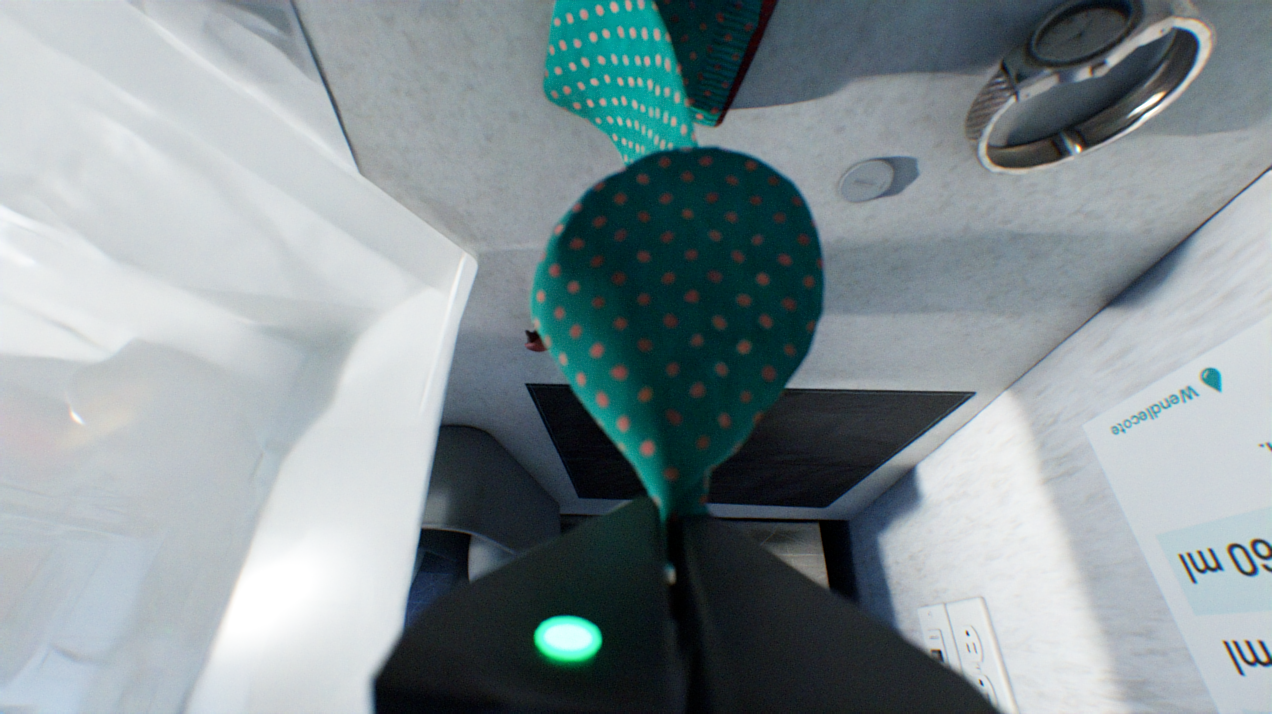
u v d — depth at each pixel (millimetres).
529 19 175
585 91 181
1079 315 302
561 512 854
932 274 278
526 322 344
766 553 74
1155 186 220
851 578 795
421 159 230
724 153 110
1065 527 332
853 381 390
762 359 95
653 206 104
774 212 105
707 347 93
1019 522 378
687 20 169
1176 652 257
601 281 100
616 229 103
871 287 290
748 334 96
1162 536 262
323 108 209
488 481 507
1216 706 237
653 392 90
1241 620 225
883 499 650
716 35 170
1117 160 210
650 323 95
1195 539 245
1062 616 337
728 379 92
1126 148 205
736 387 92
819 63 182
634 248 101
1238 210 222
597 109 186
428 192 247
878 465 552
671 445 86
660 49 137
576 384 101
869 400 415
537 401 456
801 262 102
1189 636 249
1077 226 242
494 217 259
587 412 471
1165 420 259
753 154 217
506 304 326
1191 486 246
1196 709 248
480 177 237
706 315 96
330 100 206
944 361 356
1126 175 216
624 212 104
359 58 190
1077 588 323
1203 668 243
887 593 646
